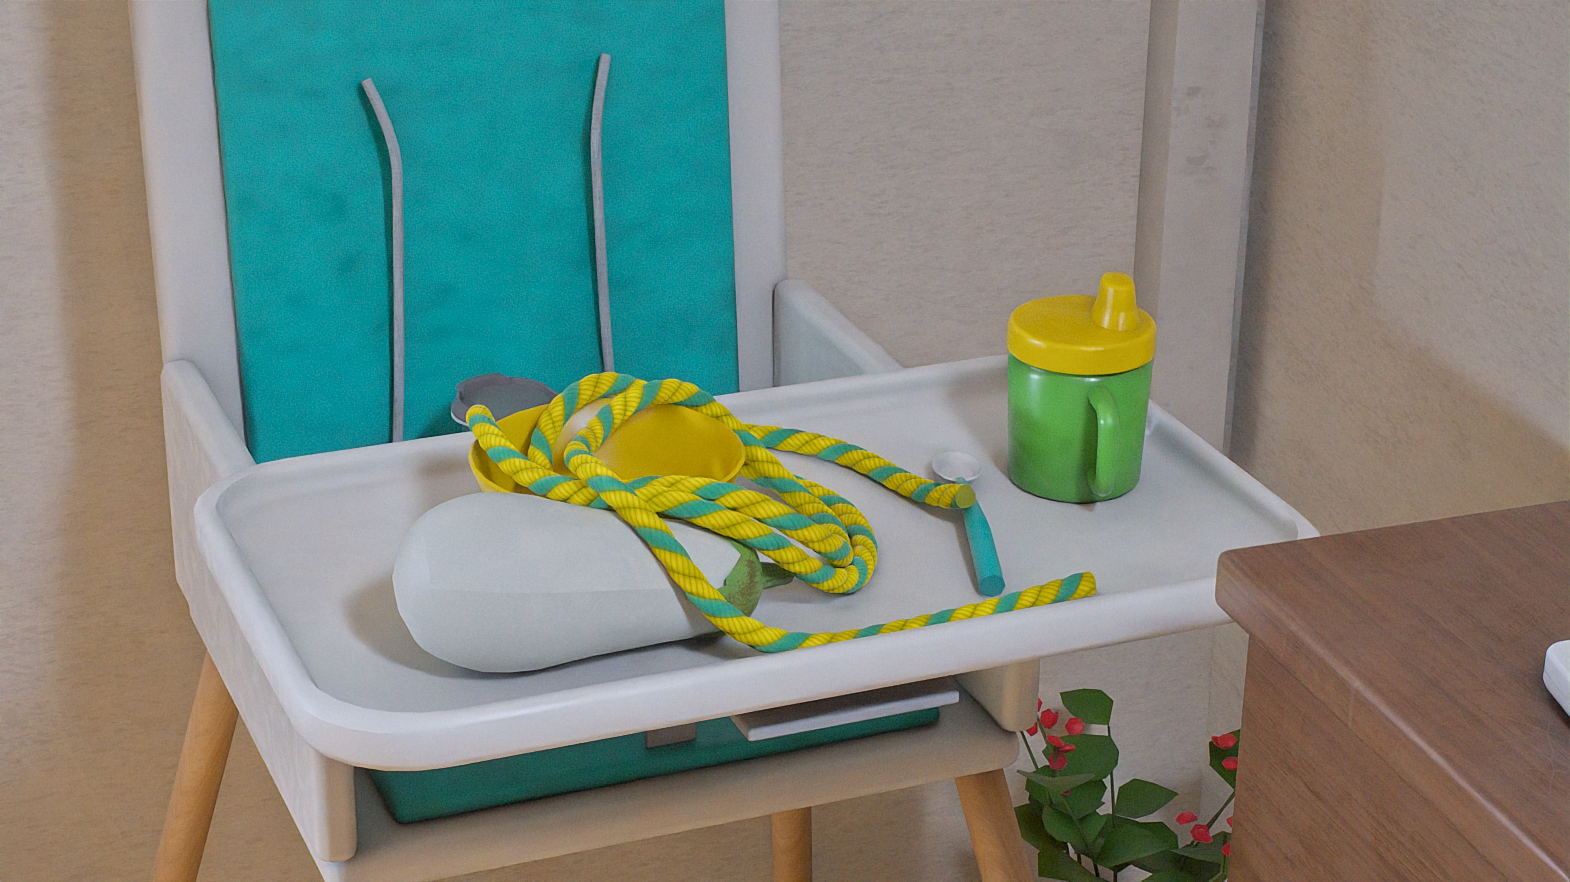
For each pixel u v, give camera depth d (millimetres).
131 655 2023
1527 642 1160
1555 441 1829
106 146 1877
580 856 2206
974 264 2114
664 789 1555
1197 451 1478
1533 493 1860
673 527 1291
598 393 1409
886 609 1345
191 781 1801
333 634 1317
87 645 2010
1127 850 2117
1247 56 2066
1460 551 1233
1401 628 1170
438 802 1520
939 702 1334
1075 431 1430
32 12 1828
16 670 2000
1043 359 1419
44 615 1991
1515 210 1838
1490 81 1846
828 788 1581
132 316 1928
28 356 1915
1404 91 1944
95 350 1929
